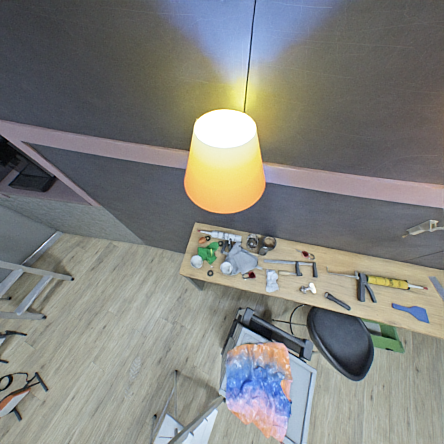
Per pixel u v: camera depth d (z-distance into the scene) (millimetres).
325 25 388
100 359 1880
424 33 377
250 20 403
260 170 536
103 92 625
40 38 537
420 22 367
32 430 1681
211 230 1362
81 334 1984
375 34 387
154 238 2052
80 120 758
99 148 858
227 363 914
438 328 1058
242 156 448
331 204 868
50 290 2201
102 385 1789
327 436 1615
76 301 2136
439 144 544
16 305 2140
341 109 509
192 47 463
